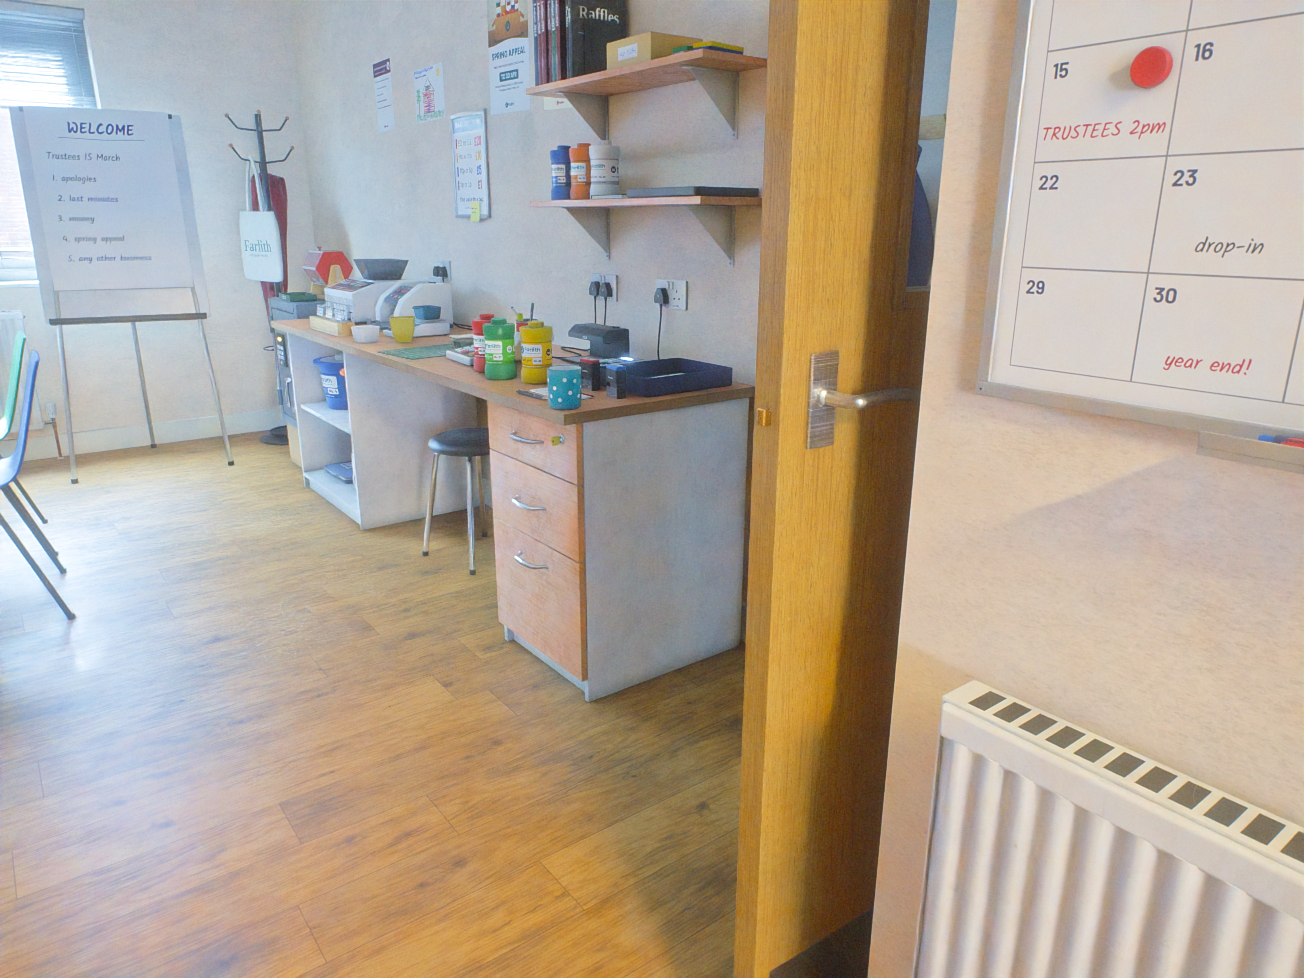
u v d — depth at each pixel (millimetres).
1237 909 659
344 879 1686
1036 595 852
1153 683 776
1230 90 647
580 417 2074
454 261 3792
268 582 3065
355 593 2978
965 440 885
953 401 888
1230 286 668
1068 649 835
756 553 1047
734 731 2181
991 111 804
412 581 3079
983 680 917
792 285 938
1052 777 765
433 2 3542
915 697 993
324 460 4172
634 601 2326
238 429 5187
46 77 4328
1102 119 721
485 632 2700
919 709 992
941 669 958
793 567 1045
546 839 1797
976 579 903
